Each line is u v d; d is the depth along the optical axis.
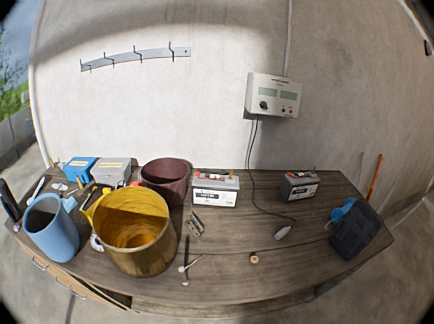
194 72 0.577
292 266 0.378
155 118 0.656
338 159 0.823
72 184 0.570
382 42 0.432
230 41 0.521
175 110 0.648
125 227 0.421
